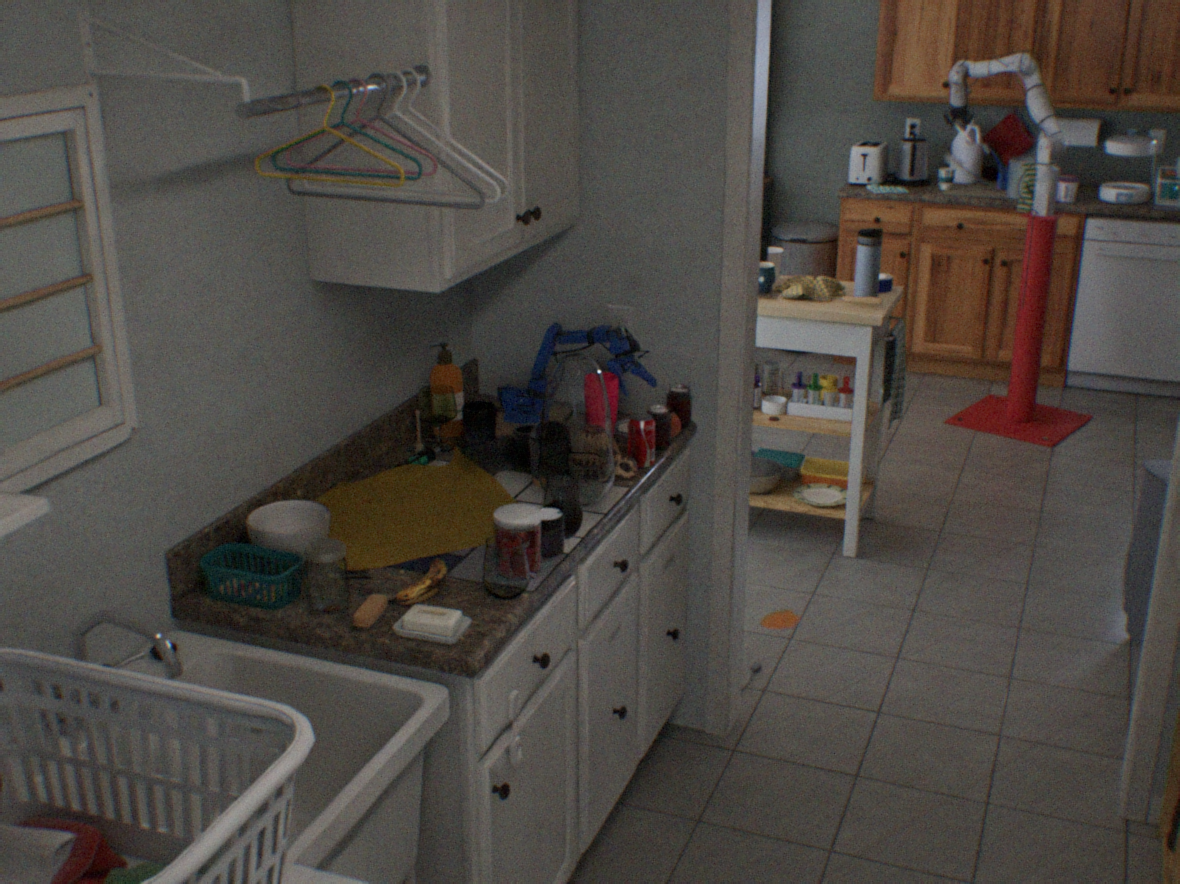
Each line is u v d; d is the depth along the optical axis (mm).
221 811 1652
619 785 3247
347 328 3018
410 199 2703
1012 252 6439
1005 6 6385
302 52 2681
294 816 2509
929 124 6989
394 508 2929
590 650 2914
